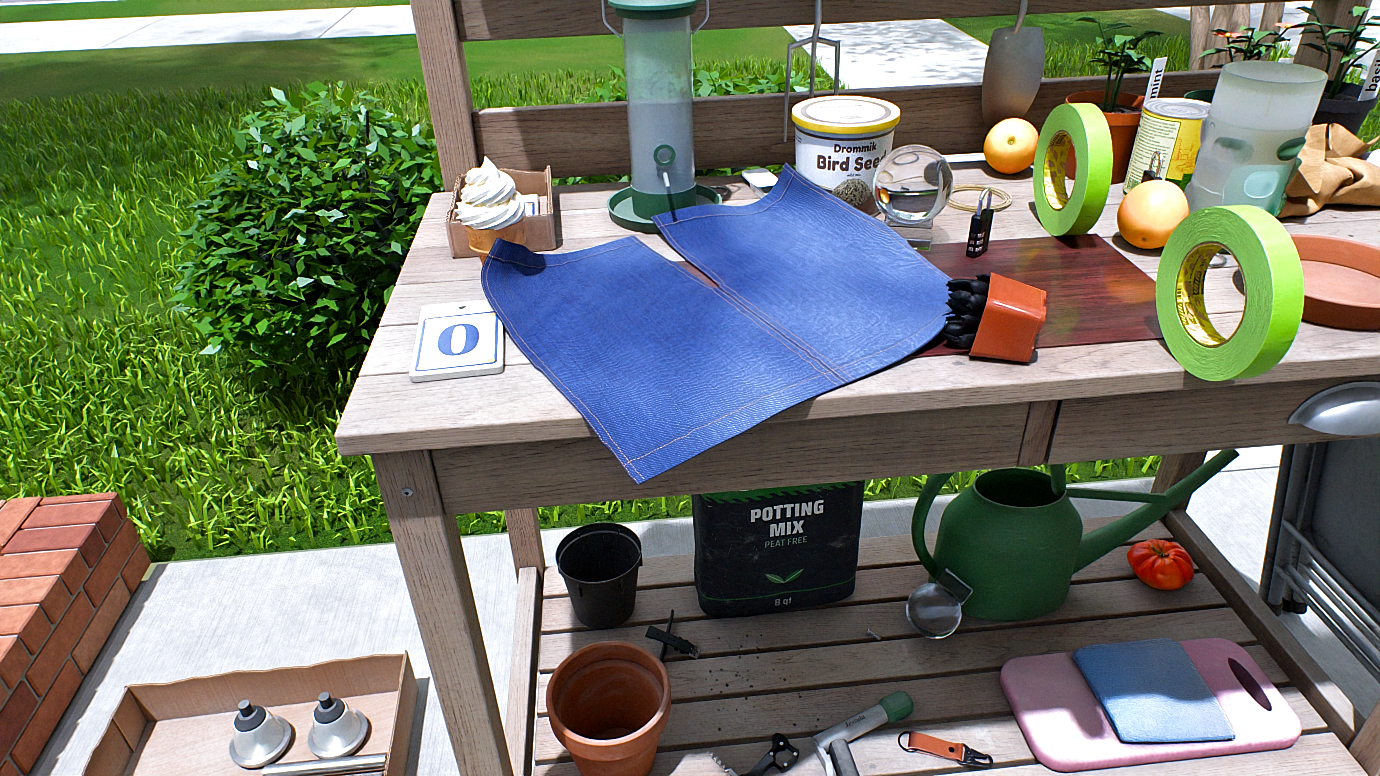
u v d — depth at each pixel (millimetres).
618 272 873
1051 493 1353
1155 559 1375
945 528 1322
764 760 1149
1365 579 1373
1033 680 1221
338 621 1700
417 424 672
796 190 982
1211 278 841
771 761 1148
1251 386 756
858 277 851
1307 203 964
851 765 1120
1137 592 1388
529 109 1067
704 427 666
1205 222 670
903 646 1311
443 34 997
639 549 1349
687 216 959
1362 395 759
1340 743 1158
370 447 672
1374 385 766
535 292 846
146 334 2669
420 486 721
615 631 1350
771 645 1319
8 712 1400
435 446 677
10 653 1414
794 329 769
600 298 825
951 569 1332
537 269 881
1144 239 875
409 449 677
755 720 1211
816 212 963
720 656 1317
